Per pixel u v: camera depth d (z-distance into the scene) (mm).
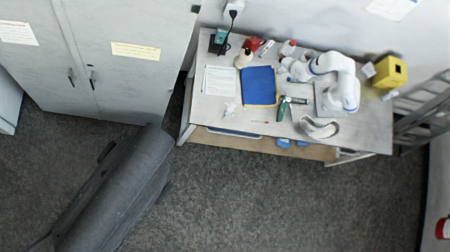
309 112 1912
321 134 1889
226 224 2636
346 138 1887
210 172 2707
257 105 1911
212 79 1938
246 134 2538
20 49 1558
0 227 2615
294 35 1933
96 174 2438
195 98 1919
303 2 1601
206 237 2619
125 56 1483
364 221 2631
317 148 2542
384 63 1821
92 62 1602
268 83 1929
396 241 2590
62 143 2738
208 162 2721
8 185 2675
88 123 2767
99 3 1094
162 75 1632
